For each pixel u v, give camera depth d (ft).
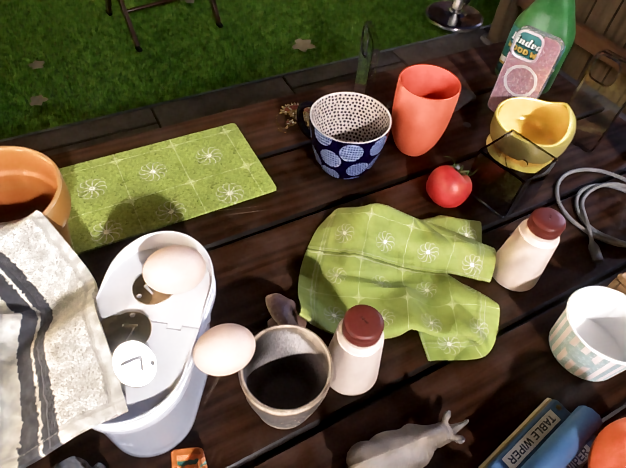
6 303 1.488
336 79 7.234
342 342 1.506
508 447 1.542
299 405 1.622
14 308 1.492
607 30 6.681
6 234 1.465
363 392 1.674
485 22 8.719
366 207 2.040
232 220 2.142
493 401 1.704
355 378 1.583
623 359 1.803
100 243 2.001
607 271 2.109
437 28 8.445
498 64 2.968
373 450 1.393
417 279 1.991
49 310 1.495
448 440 1.475
